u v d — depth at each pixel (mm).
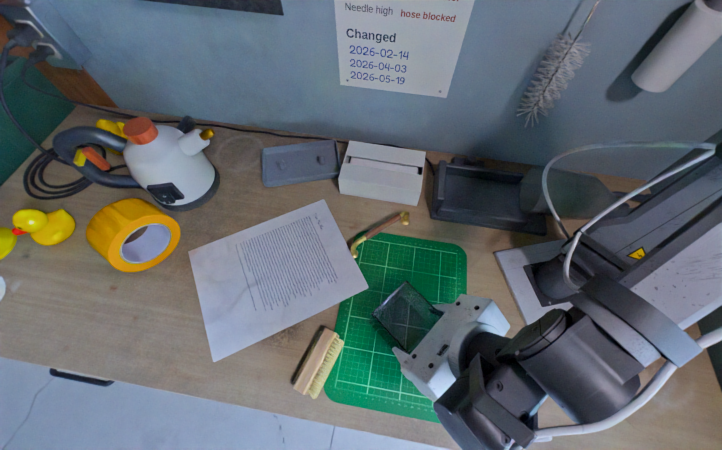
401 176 586
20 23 522
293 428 1139
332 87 590
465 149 673
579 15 418
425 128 640
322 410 437
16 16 518
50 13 537
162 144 506
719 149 268
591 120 557
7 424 1133
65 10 544
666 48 399
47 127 710
